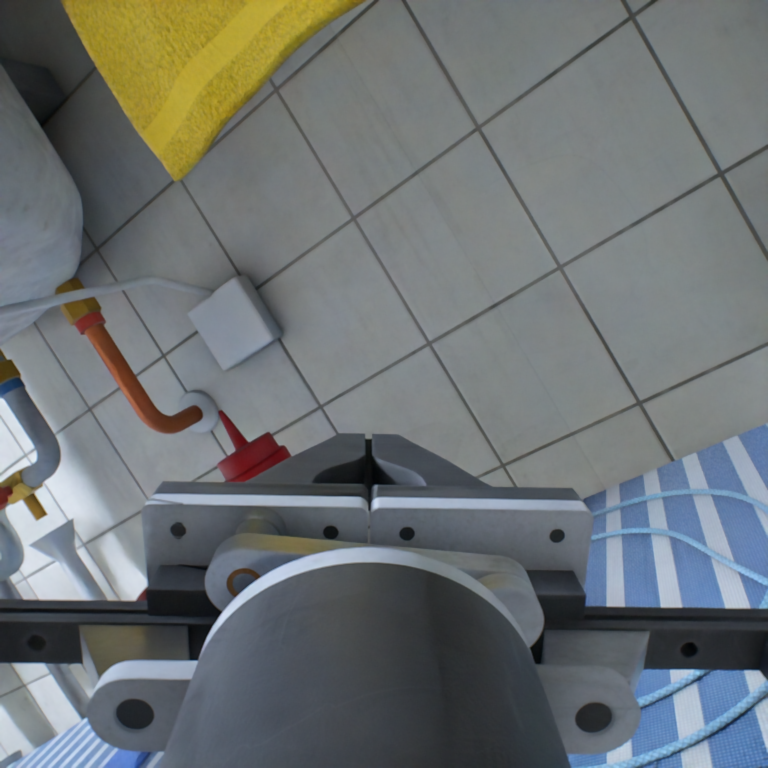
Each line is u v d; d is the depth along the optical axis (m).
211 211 0.700
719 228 0.545
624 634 0.115
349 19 0.599
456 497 0.125
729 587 0.311
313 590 0.088
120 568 0.890
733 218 0.539
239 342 0.698
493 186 0.596
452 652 0.077
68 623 0.114
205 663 0.088
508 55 0.563
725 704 0.249
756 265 0.543
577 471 0.641
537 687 0.086
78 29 0.398
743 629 0.117
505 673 0.080
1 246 0.521
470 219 0.610
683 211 0.550
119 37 0.389
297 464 0.166
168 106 0.391
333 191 0.648
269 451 0.465
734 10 0.502
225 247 0.705
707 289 0.560
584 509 0.121
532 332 0.619
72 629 0.114
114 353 0.694
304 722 0.065
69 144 0.737
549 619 0.118
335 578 0.089
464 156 0.597
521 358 0.630
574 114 0.558
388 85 0.603
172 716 0.100
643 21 0.524
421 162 0.612
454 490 0.128
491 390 0.648
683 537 0.367
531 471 0.657
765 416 0.571
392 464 0.169
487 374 0.645
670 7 0.515
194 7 0.367
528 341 0.623
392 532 0.121
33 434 0.755
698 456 0.458
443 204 0.615
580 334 0.605
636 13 0.524
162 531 0.120
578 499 0.125
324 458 0.171
